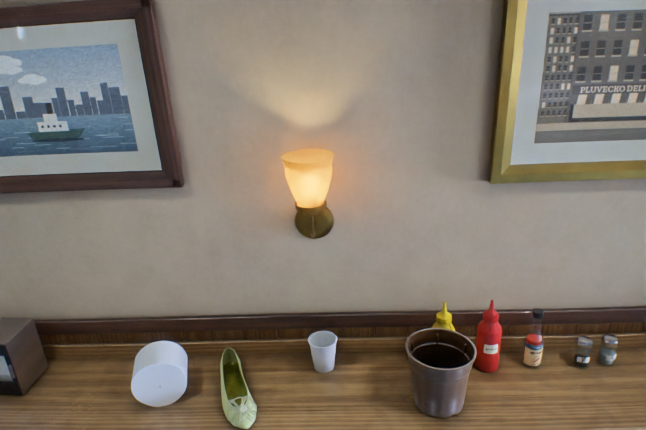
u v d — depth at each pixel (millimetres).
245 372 1375
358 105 1184
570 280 1345
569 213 1272
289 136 1219
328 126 1206
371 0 1096
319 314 1404
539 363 1330
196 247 1347
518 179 1216
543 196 1257
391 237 1315
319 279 1372
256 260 1356
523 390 1262
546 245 1308
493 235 1302
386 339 1409
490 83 1155
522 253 1319
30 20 1114
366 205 1282
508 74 1122
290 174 1106
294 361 1407
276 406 1250
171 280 1389
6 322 1355
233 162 1250
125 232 1336
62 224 1334
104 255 1366
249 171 1257
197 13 1119
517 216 1280
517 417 1180
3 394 1326
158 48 1129
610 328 1400
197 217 1312
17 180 1266
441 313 1285
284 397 1278
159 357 1246
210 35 1136
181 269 1375
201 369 1397
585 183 1240
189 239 1338
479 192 1258
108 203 1305
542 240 1303
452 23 1109
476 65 1141
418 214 1287
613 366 1325
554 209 1269
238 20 1121
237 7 1111
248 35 1133
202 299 1410
